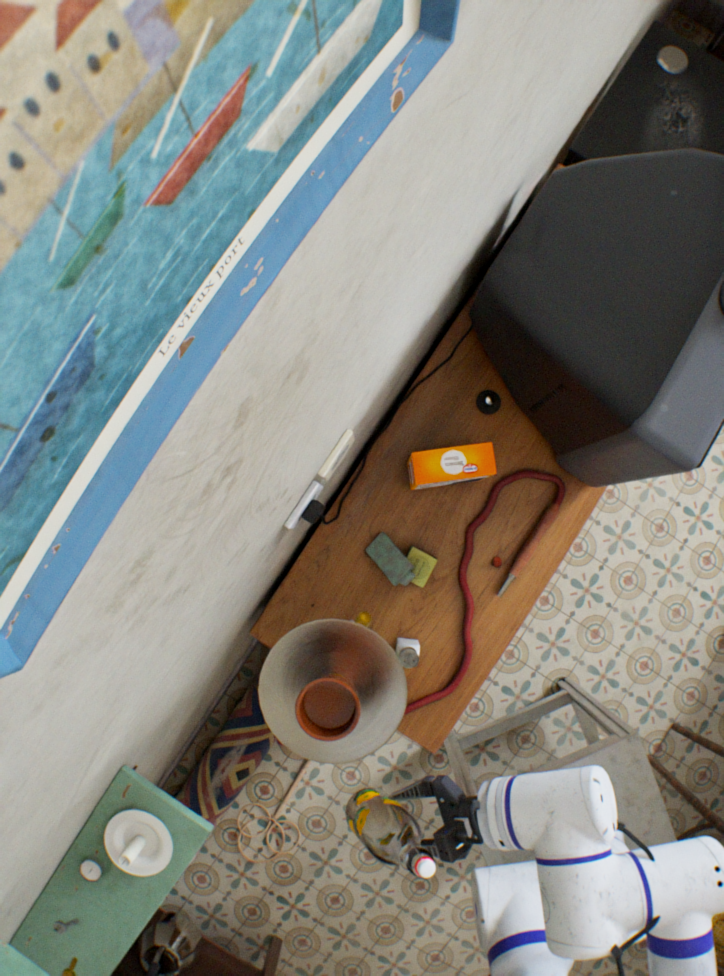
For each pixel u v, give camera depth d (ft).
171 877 2.768
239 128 0.658
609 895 2.146
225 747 5.671
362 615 3.181
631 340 2.860
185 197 0.653
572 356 2.942
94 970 2.737
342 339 1.842
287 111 0.725
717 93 4.414
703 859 2.187
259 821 6.073
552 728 6.049
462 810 2.624
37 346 0.576
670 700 6.023
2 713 1.064
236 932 5.983
